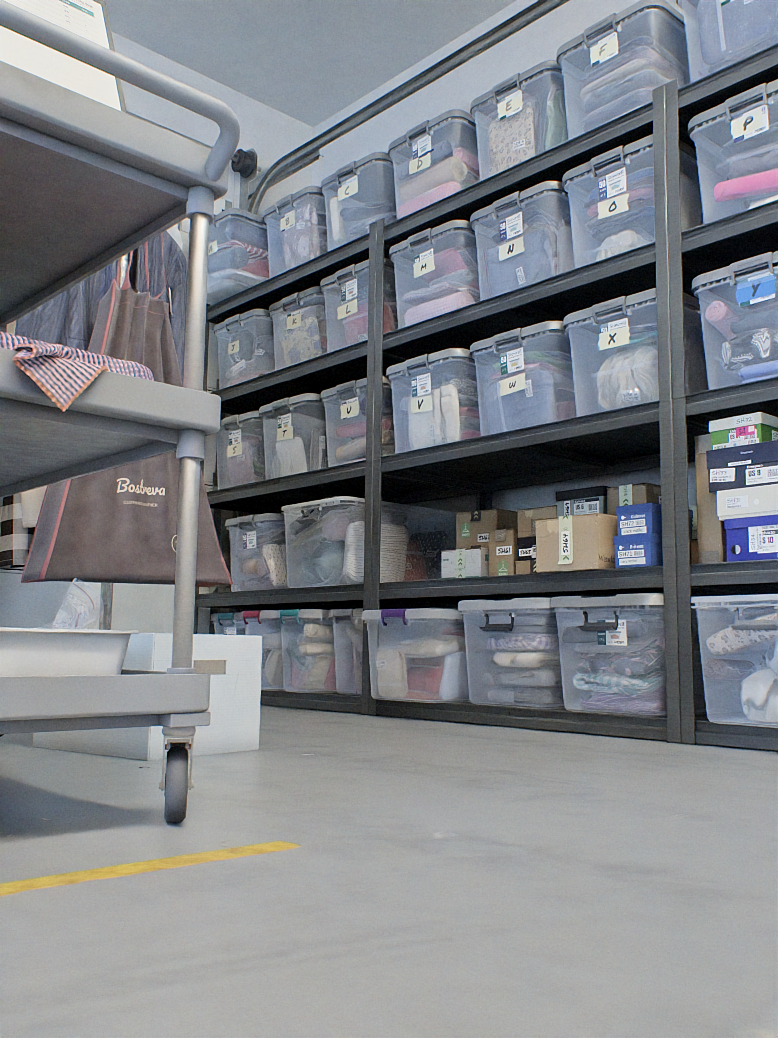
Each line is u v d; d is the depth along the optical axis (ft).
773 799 5.184
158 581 8.505
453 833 4.066
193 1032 1.958
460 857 3.617
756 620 7.603
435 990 2.212
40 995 2.157
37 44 4.276
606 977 2.318
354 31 14.678
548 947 2.542
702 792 5.396
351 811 4.599
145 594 14.119
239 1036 1.940
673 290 8.732
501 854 3.681
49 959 2.402
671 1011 2.108
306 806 4.727
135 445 4.708
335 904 2.935
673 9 9.421
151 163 4.287
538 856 3.655
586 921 2.791
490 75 14.188
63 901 2.941
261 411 13.469
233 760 6.595
